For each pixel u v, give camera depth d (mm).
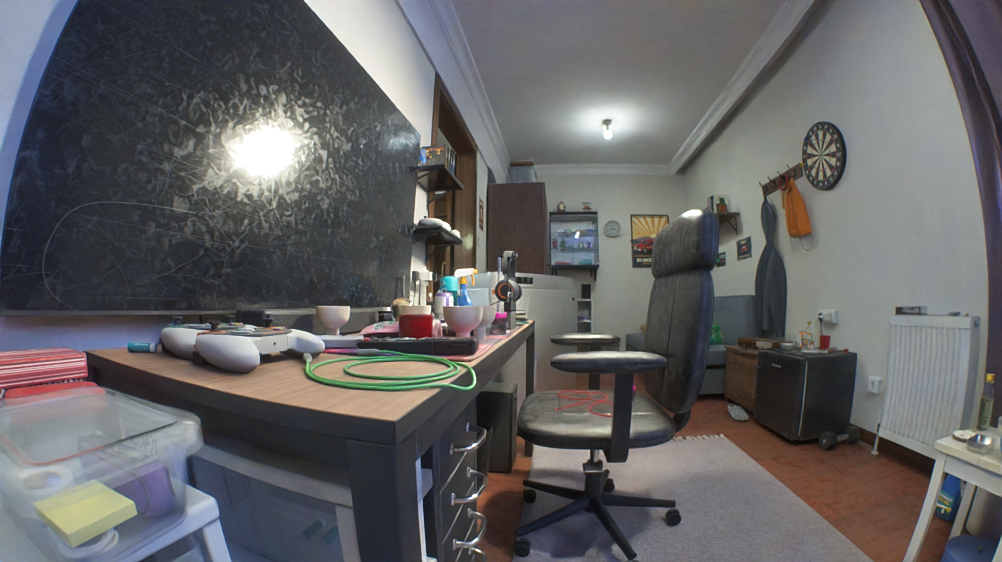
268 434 262
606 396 1163
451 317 603
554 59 2450
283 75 667
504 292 1279
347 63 906
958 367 658
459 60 2362
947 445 423
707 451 1616
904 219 1065
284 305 761
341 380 347
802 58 1645
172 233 459
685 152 3860
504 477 1525
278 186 714
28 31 160
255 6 526
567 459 1693
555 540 1024
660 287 1127
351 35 1068
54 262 254
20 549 70
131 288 386
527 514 1197
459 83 2457
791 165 2070
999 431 327
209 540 211
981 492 369
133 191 374
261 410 252
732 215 3043
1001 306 498
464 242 3047
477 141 3093
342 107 921
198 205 508
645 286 4534
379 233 1217
